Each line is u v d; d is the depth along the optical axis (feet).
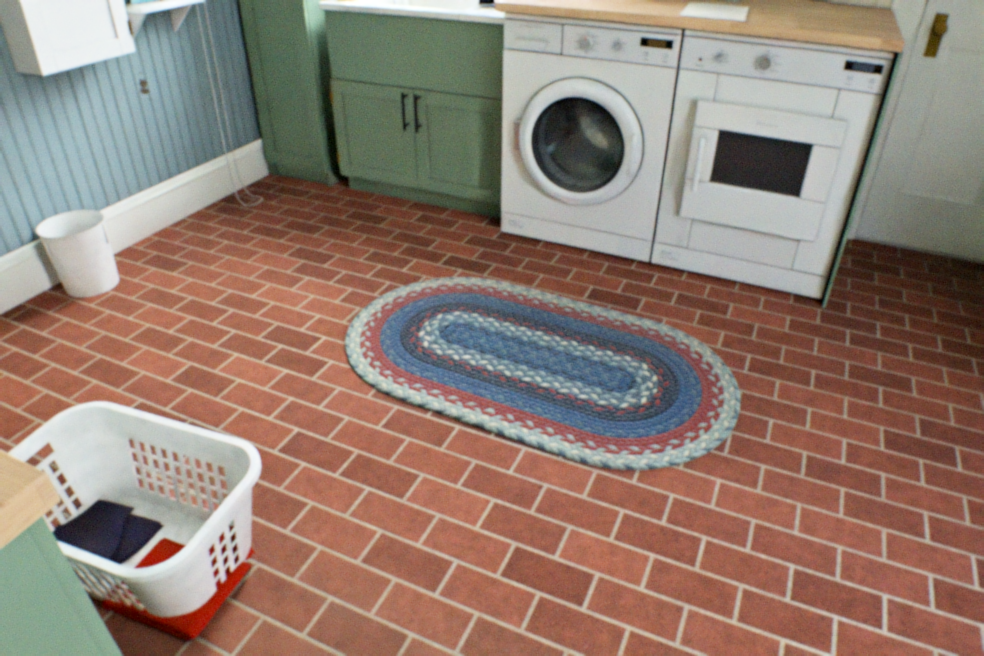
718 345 7.666
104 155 8.909
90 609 2.288
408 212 10.579
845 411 6.723
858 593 4.972
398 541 5.368
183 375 7.106
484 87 9.229
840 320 8.121
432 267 9.107
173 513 5.539
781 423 6.566
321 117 10.760
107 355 7.385
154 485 5.528
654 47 7.725
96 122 8.680
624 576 5.111
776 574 5.122
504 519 5.566
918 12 8.214
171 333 7.758
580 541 5.384
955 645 4.599
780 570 5.153
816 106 7.335
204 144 10.453
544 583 5.057
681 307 8.327
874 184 9.530
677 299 8.483
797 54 7.143
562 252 9.505
